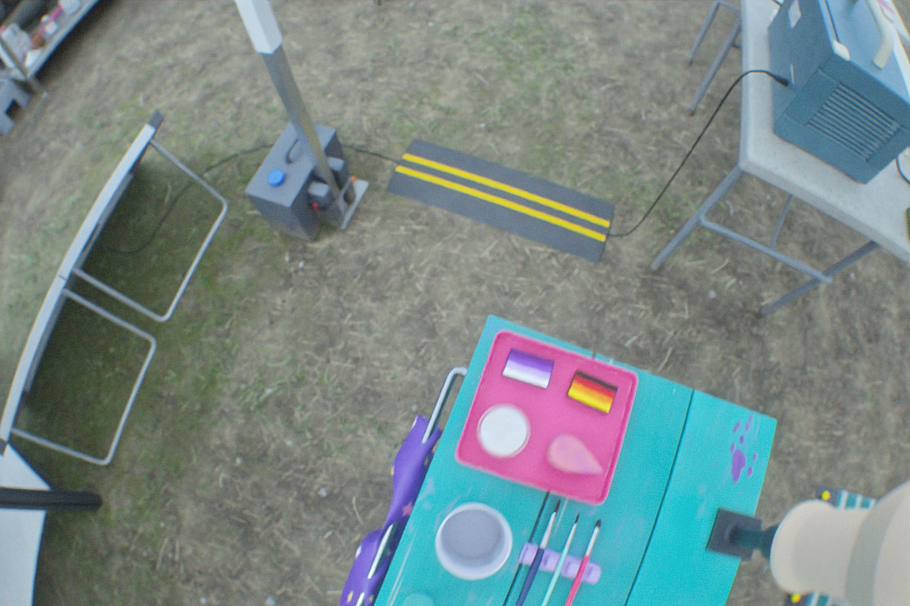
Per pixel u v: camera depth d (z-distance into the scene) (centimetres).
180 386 130.7
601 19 182.4
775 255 104.8
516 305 140.4
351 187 143.2
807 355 136.5
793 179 70.9
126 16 191.5
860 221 69.6
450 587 51.2
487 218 148.8
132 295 139.6
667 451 56.5
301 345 135.6
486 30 177.5
